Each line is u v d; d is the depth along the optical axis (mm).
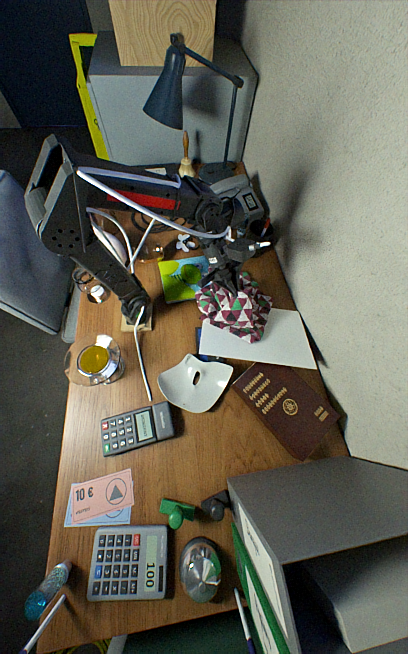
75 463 490
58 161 286
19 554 943
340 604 209
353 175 440
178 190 347
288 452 517
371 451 464
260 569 275
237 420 543
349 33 418
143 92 784
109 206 303
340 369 531
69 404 542
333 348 549
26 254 745
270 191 799
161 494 472
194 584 381
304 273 640
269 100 741
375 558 258
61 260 924
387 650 188
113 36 899
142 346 615
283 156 689
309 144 562
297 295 689
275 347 576
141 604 401
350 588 224
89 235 320
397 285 375
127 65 774
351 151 439
